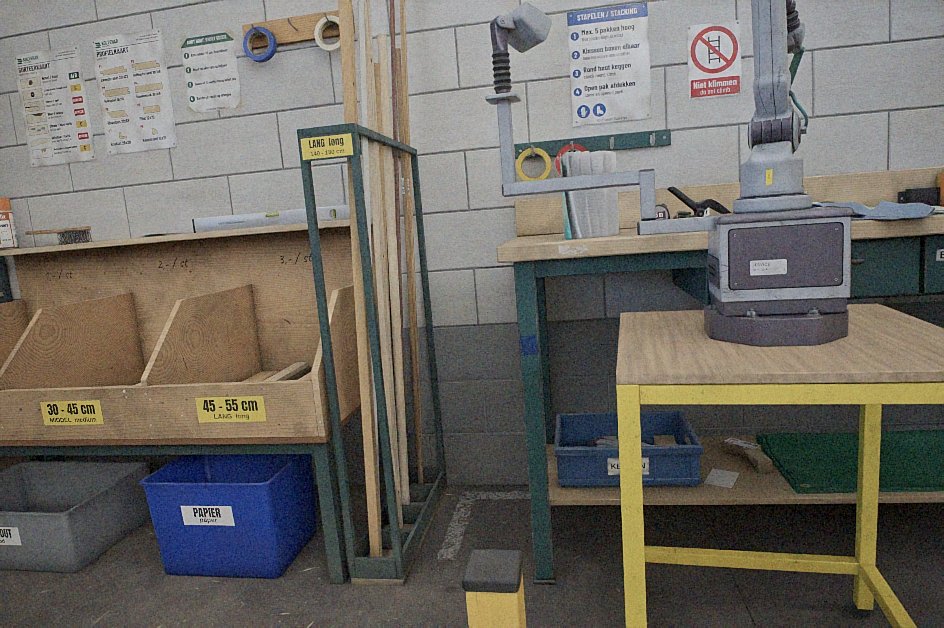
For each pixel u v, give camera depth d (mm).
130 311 2207
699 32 1800
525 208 1934
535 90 1907
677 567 1568
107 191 2207
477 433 2134
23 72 2180
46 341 1840
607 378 2027
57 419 1650
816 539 1638
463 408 2122
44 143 2213
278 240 2098
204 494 1637
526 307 1435
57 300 2284
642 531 888
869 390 777
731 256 958
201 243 2147
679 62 1826
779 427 1962
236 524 1641
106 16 2096
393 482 1548
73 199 2235
